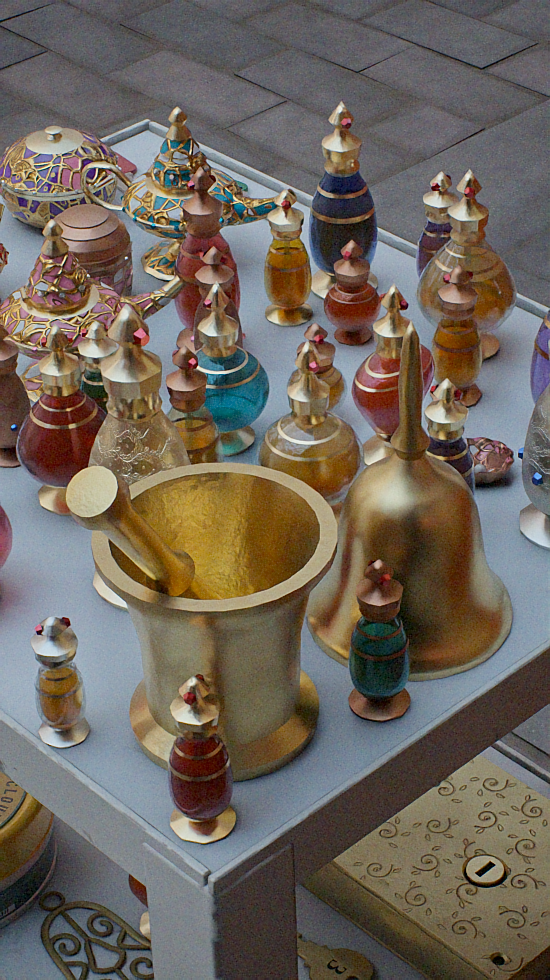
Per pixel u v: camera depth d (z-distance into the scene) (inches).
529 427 27.89
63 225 32.86
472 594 26.51
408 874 34.71
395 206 89.92
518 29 103.93
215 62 102.06
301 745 25.35
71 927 35.48
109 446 26.56
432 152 93.91
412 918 33.96
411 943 34.25
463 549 26.13
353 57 101.68
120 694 26.38
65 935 35.26
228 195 33.80
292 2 107.41
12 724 25.82
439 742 25.80
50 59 102.51
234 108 97.73
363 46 102.65
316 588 27.52
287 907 24.90
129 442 26.45
